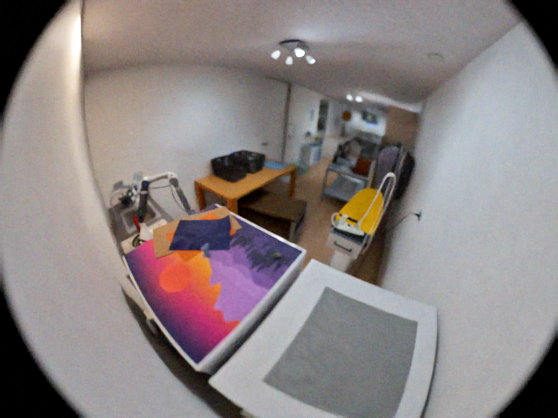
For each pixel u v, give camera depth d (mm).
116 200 1428
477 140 502
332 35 899
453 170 796
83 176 501
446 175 905
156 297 415
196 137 2231
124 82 1001
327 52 1306
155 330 410
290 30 900
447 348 275
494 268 251
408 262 1173
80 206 339
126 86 1048
